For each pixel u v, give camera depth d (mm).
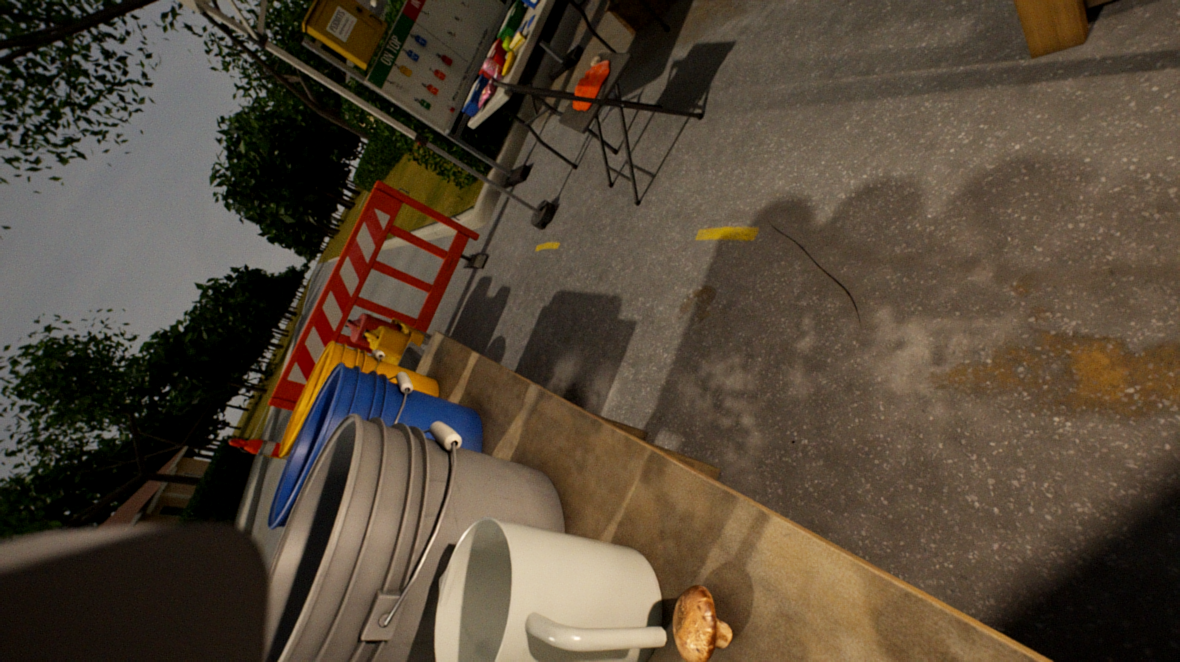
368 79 3318
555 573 308
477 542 362
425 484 405
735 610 317
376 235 3588
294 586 487
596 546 364
